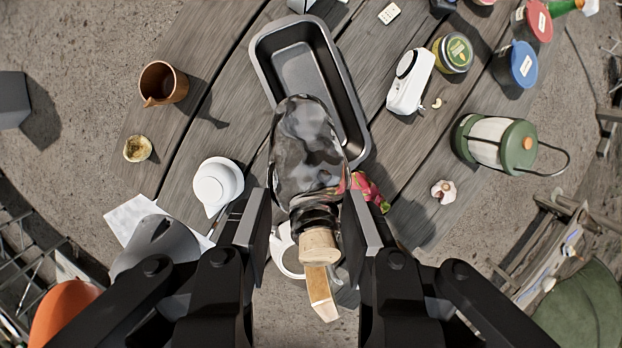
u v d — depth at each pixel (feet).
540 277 3.513
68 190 3.882
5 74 2.281
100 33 2.974
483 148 1.123
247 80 1.293
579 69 3.452
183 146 1.390
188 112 1.327
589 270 5.402
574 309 4.908
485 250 4.903
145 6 2.941
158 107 1.302
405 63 1.166
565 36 3.178
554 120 3.904
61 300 0.757
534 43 1.223
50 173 3.720
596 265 5.257
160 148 1.384
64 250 4.383
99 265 4.525
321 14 1.189
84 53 3.046
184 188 1.477
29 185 3.754
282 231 1.418
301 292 4.881
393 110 1.292
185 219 1.548
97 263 4.519
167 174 1.446
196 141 1.386
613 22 2.729
